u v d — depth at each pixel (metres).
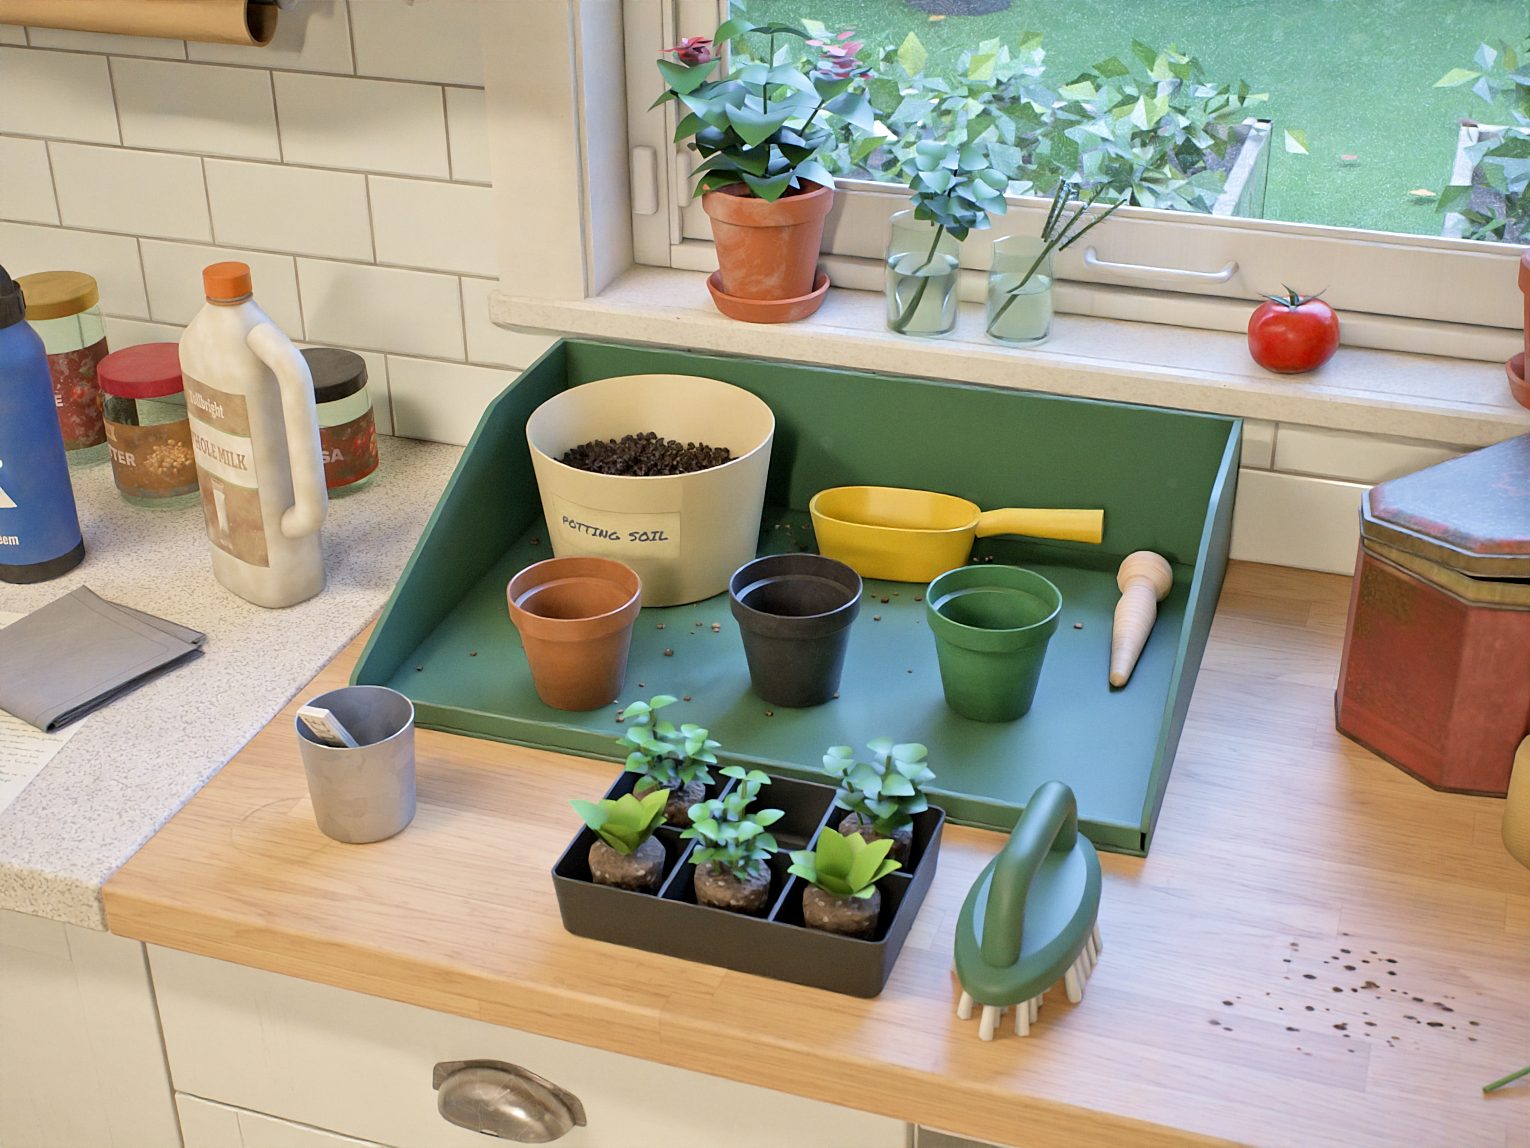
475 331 1.719
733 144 1.588
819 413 1.608
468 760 1.356
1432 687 1.292
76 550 1.588
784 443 1.631
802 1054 1.114
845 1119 1.166
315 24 1.635
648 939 1.174
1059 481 1.570
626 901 1.162
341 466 1.678
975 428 1.572
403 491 1.705
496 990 1.169
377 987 1.201
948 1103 1.095
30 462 1.529
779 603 1.430
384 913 1.216
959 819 1.285
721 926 1.148
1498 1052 1.102
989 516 1.533
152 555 1.611
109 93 1.730
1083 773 1.327
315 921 1.210
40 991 1.366
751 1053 1.126
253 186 1.725
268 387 1.453
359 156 1.678
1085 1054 1.104
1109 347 1.572
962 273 1.652
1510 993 1.144
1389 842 1.267
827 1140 1.178
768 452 1.517
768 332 1.616
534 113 1.598
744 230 1.580
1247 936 1.189
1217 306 1.587
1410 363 1.539
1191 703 1.408
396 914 1.215
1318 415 1.499
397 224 1.696
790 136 1.569
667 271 1.725
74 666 1.447
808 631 1.351
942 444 1.587
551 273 1.660
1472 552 1.238
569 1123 1.232
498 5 1.566
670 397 1.614
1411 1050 1.104
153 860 1.263
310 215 1.720
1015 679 1.359
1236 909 1.211
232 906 1.223
